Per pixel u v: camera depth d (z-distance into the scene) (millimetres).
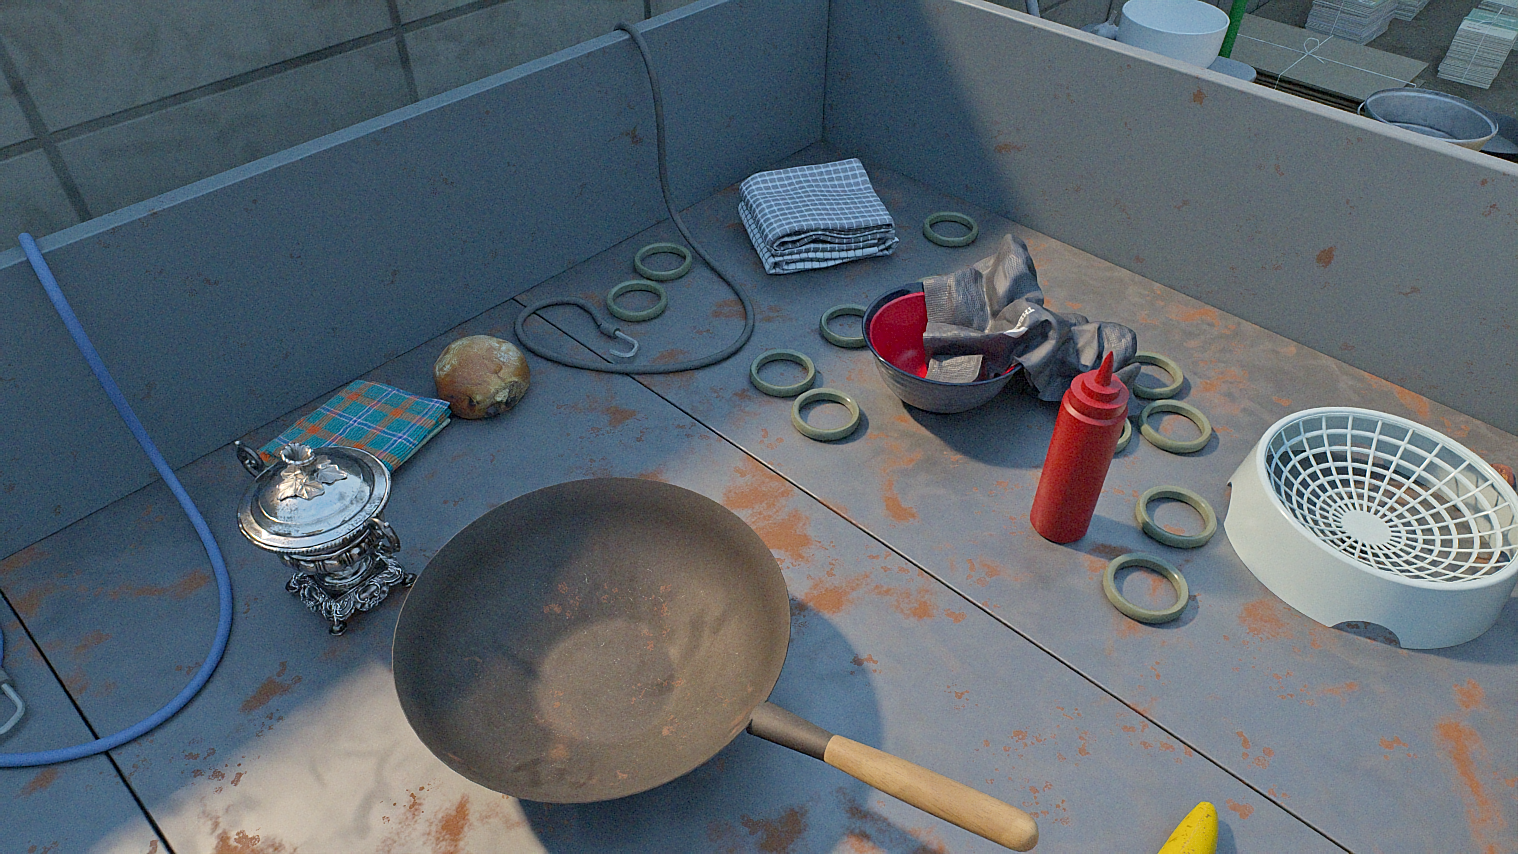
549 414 1068
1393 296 1082
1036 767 776
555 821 739
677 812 745
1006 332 1007
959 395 1006
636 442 1038
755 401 1088
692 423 1061
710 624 839
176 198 882
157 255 887
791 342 1166
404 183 1036
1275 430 962
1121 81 1171
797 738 683
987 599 895
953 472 1012
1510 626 880
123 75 1022
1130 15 2014
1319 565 862
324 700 811
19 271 812
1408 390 1117
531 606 852
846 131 1503
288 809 743
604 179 1243
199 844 723
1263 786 767
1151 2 2017
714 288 1244
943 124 1375
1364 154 1032
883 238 1297
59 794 749
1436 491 999
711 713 772
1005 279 1069
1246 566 927
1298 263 1135
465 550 828
